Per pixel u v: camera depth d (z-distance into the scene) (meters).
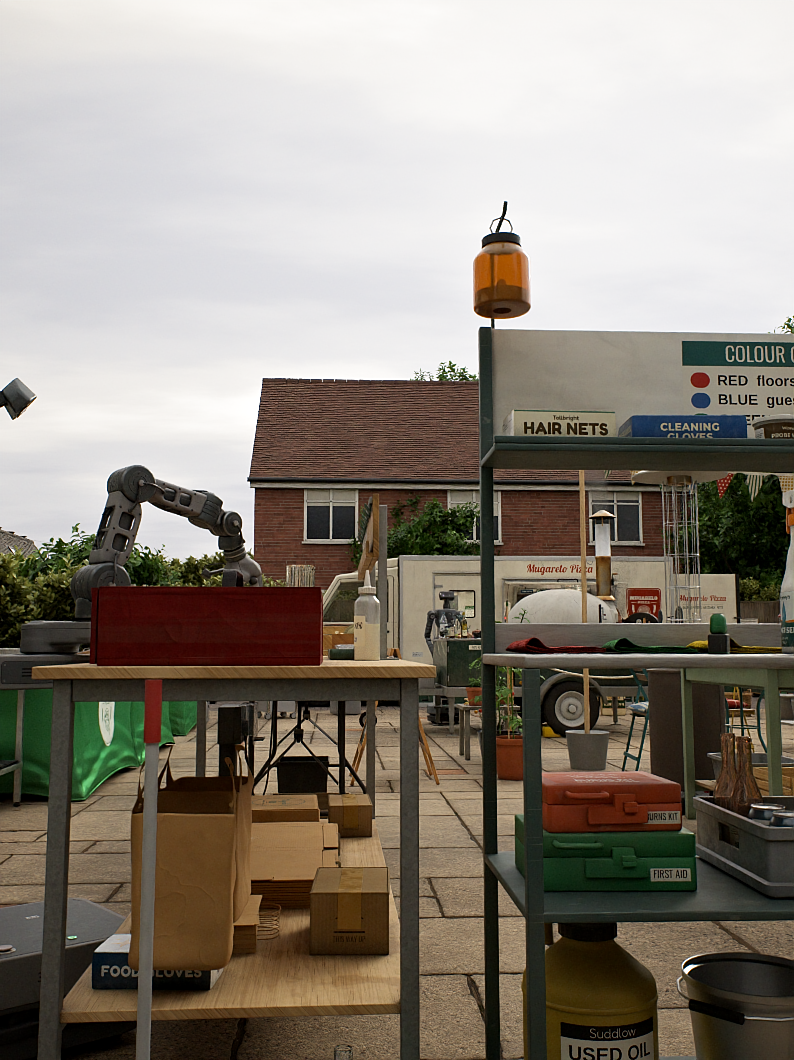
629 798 1.674
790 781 4.511
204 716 3.662
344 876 2.206
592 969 1.688
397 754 8.735
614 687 10.637
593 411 1.931
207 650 1.801
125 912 3.555
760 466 2.031
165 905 1.772
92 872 4.188
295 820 3.288
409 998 1.765
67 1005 1.770
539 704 1.556
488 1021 1.919
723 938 3.243
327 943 2.048
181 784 2.327
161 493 2.566
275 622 1.813
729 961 1.861
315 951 2.046
